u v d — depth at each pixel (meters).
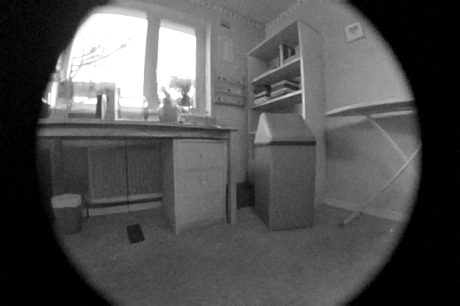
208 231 1.152
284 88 1.702
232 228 1.195
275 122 1.207
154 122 0.944
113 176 1.347
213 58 1.911
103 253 0.827
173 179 1.086
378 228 1.041
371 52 1.221
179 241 1.015
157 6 1.569
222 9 1.953
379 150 1.241
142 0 1.471
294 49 1.882
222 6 1.952
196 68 1.981
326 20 1.533
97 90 0.977
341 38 1.433
